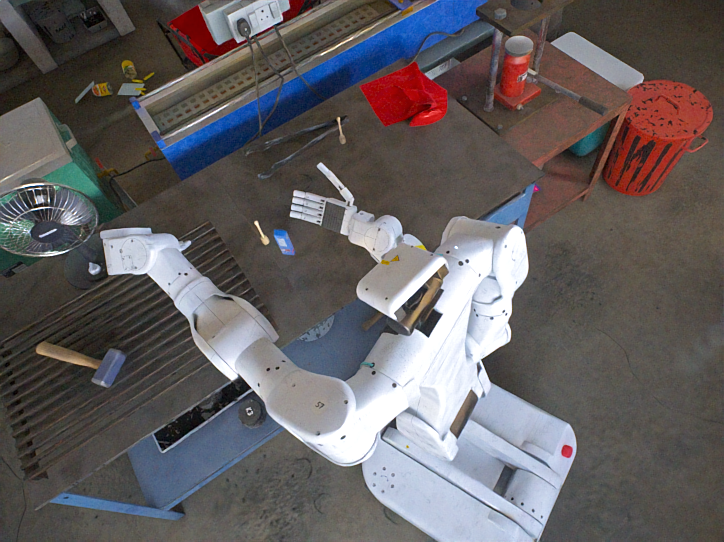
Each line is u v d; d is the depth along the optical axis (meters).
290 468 1.993
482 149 1.645
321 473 1.970
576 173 2.384
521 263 0.981
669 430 1.894
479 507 1.504
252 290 1.428
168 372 1.320
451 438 1.137
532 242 2.368
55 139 1.716
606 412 1.953
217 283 1.440
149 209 1.693
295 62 1.919
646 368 2.017
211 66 2.011
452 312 0.860
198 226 1.553
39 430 1.284
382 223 1.227
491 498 1.497
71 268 1.578
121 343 1.381
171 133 1.802
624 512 1.780
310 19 2.086
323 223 1.320
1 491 2.089
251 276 1.509
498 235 0.927
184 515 1.955
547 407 1.989
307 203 1.323
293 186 1.665
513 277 0.968
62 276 1.597
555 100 1.944
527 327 2.163
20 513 2.035
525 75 1.858
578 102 1.937
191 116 1.834
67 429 1.286
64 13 3.484
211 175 1.735
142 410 1.341
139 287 1.539
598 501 1.806
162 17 3.681
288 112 2.019
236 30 1.479
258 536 1.886
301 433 0.767
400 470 1.583
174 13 3.688
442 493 1.535
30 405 1.388
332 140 1.748
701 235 2.278
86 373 1.416
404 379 0.802
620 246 2.301
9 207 1.274
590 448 1.896
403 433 1.242
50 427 1.294
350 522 1.871
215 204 1.668
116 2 3.451
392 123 1.744
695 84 2.730
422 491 1.545
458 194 1.566
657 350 2.047
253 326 0.933
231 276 1.446
